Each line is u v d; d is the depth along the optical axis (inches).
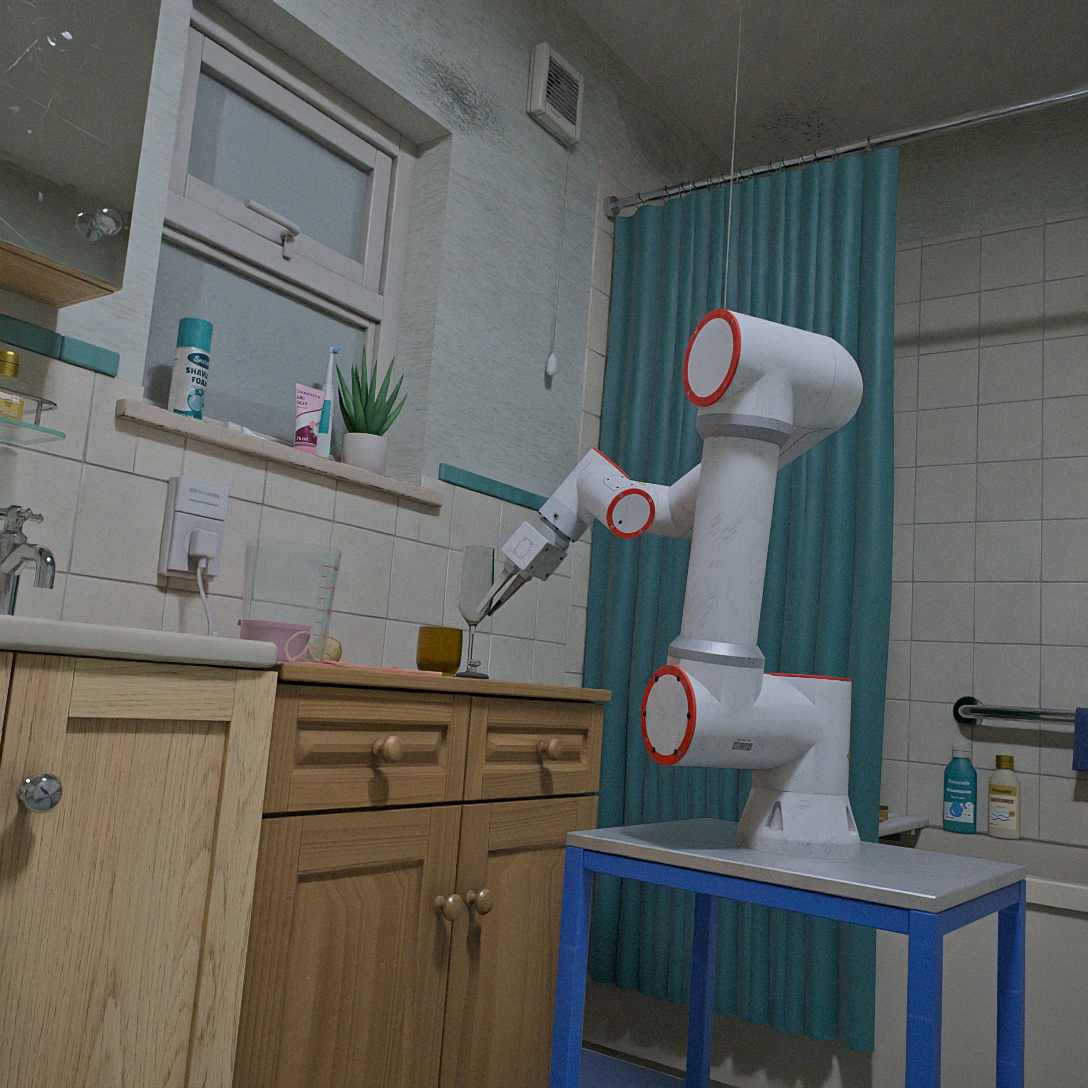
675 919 83.48
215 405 69.12
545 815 62.37
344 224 79.21
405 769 52.85
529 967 60.83
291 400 74.42
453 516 80.60
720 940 81.06
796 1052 79.31
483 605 65.72
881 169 83.78
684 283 92.80
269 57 71.89
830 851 47.77
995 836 96.36
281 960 45.91
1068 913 70.41
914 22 94.72
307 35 70.89
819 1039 75.64
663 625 88.37
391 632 74.77
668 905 84.39
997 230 107.07
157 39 57.85
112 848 38.94
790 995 77.22
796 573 82.30
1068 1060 69.09
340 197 78.93
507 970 59.13
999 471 103.21
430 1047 53.69
